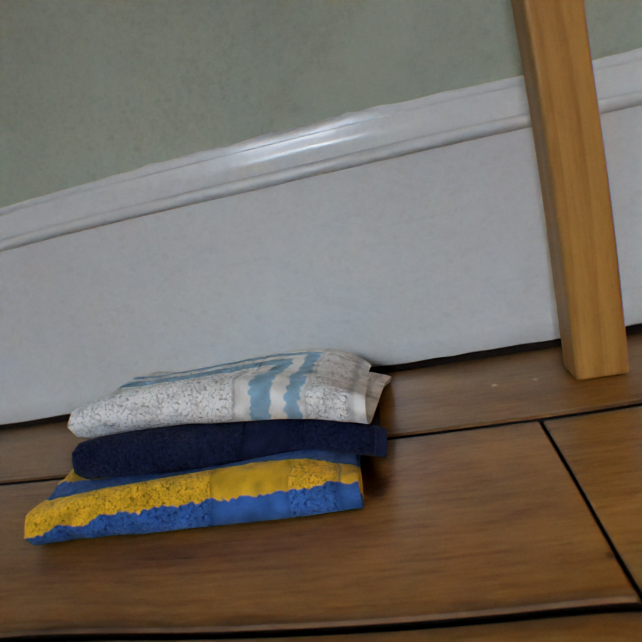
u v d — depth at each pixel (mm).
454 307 409
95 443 281
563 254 313
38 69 443
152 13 418
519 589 171
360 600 183
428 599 177
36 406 490
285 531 236
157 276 443
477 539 202
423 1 386
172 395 279
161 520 246
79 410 293
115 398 289
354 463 263
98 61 434
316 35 403
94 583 224
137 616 197
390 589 186
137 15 421
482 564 188
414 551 203
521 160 379
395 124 393
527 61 305
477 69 390
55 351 474
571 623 153
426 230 400
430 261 404
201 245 431
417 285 410
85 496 257
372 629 173
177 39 420
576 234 309
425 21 389
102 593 216
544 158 312
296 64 410
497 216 390
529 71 306
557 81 293
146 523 247
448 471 257
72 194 447
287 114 419
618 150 366
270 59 412
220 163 420
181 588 210
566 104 295
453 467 259
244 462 271
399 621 171
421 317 414
